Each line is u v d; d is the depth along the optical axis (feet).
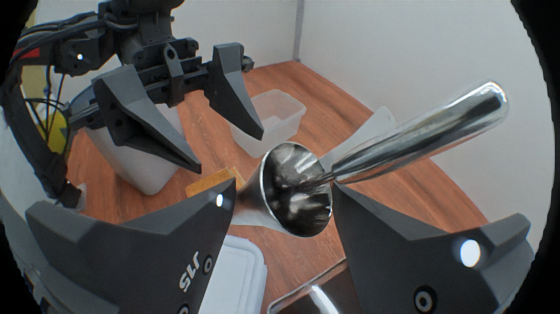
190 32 1.948
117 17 0.429
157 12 0.394
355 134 0.385
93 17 0.460
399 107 1.834
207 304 0.758
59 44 0.383
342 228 0.266
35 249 1.614
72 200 1.103
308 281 1.019
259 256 0.929
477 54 0.945
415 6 1.216
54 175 0.888
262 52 2.636
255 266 0.897
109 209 1.215
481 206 1.263
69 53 0.411
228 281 0.842
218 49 0.455
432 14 1.126
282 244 1.168
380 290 0.165
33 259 1.397
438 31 1.160
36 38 0.299
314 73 2.709
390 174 1.557
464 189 1.419
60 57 0.403
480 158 1.207
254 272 0.877
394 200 1.388
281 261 1.097
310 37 2.527
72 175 1.370
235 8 2.013
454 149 1.432
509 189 0.956
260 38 2.466
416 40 1.377
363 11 1.688
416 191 1.442
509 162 0.934
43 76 3.284
